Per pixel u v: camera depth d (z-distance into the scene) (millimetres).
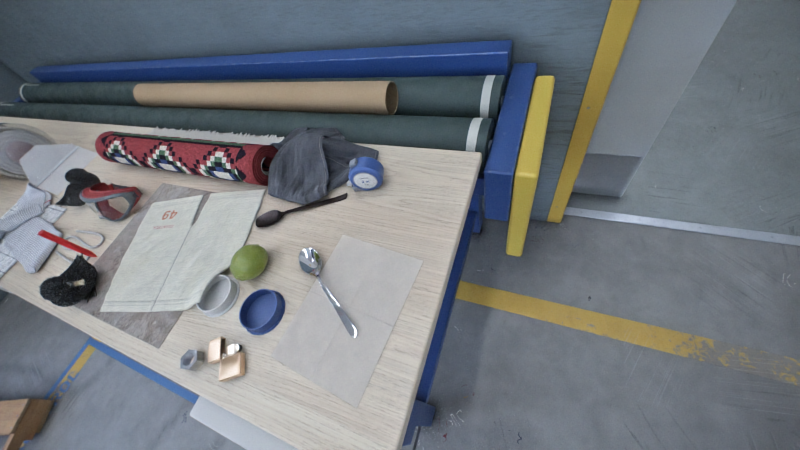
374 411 425
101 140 873
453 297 1093
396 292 508
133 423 1349
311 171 667
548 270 1259
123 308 628
